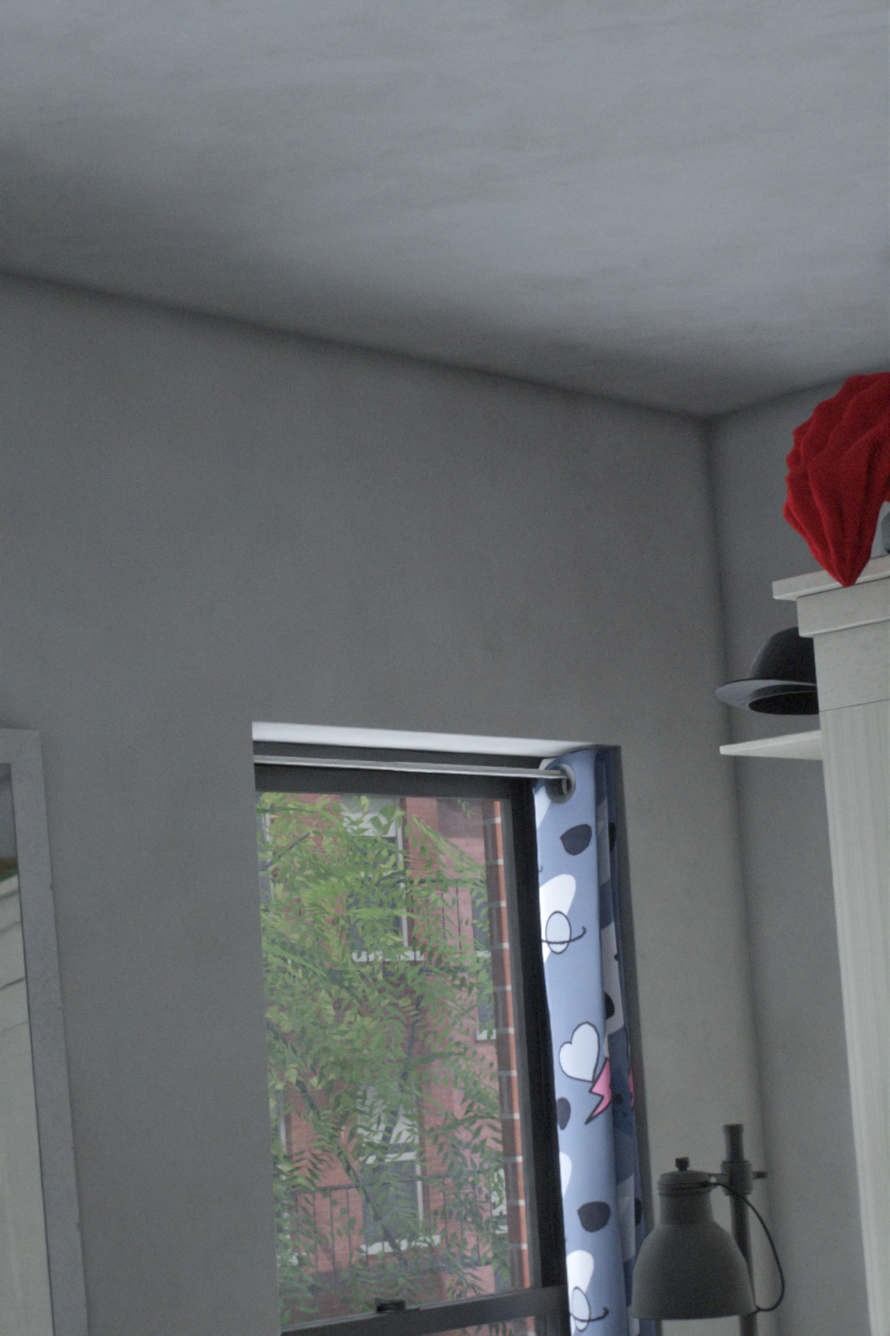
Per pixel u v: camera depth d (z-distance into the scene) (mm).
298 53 2457
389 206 2918
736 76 2584
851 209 3028
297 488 3369
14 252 3002
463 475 3602
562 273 3212
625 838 3734
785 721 3863
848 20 2457
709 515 3989
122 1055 3020
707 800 3874
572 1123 3650
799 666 3431
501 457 3665
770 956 3855
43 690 3022
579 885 3684
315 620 3354
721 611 3972
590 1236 3597
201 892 3145
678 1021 3745
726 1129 3200
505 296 3296
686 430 3982
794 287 3333
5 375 3056
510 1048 3885
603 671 3750
